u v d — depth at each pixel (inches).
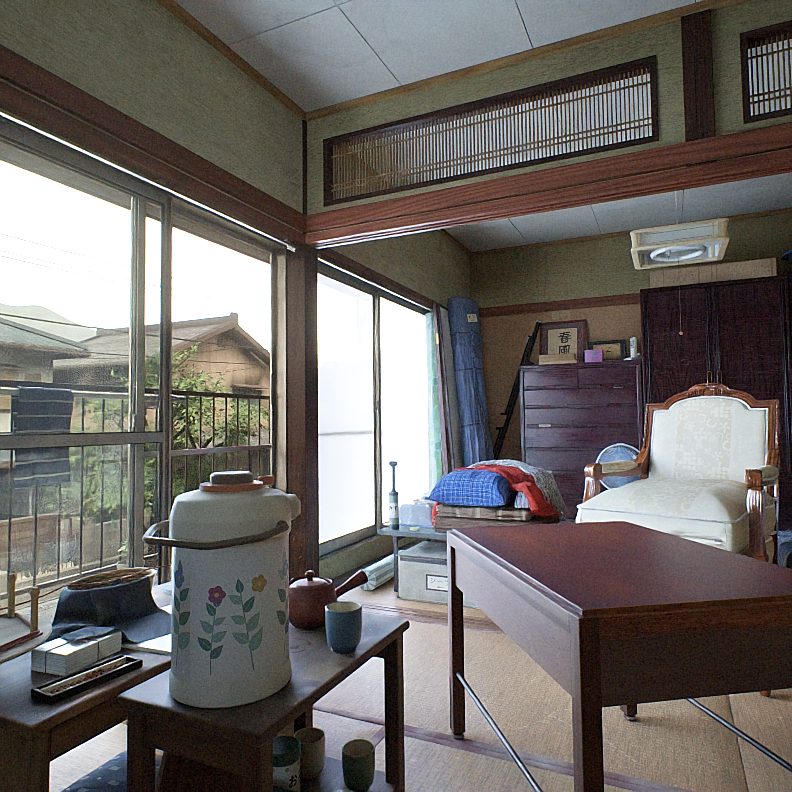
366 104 111.07
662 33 89.52
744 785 54.41
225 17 88.95
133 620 60.68
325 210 114.45
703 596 38.61
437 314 177.10
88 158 76.99
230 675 32.84
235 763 31.56
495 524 109.53
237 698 32.80
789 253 158.81
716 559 48.75
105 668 48.07
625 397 173.99
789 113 81.77
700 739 62.32
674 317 163.70
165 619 59.85
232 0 85.40
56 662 47.63
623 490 86.55
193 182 88.44
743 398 96.67
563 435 181.19
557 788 54.28
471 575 57.96
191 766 42.60
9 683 46.23
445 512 113.82
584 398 178.98
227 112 96.40
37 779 40.97
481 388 180.44
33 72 65.73
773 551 83.38
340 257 128.47
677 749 60.48
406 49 97.04
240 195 97.36
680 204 168.41
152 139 80.85
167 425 88.15
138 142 78.66
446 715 68.10
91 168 77.48
